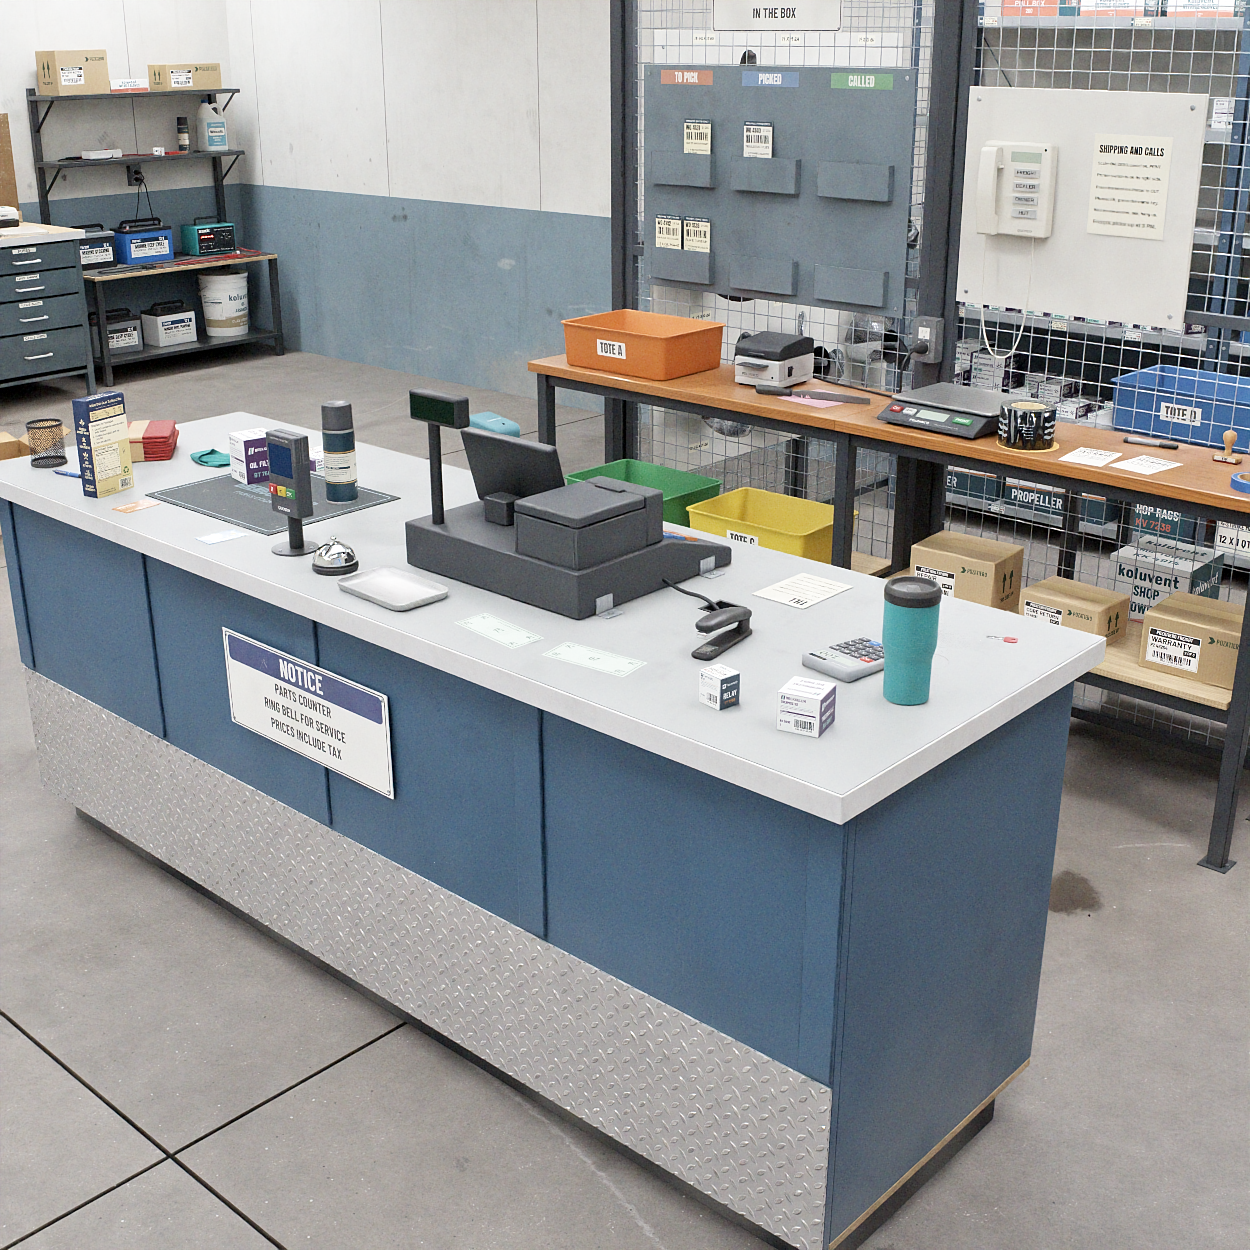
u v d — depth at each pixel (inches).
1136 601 163.54
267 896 123.90
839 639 97.02
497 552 103.59
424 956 110.47
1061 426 153.62
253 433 131.21
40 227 325.29
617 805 91.98
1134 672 142.89
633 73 182.76
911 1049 92.53
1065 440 148.25
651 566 104.16
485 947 104.97
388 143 335.73
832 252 170.09
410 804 106.76
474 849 103.05
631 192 187.72
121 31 344.09
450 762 102.24
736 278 178.85
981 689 89.54
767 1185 91.78
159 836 134.32
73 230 318.99
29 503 130.07
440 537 107.31
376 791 109.22
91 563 129.66
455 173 323.95
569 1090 102.86
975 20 151.94
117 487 128.62
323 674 109.00
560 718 93.38
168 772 129.85
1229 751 137.39
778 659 93.93
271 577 108.35
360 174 344.88
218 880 128.96
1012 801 94.68
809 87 166.28
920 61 244.41
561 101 298.41
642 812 90.63
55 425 135.67
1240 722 135.94
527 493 108.93
